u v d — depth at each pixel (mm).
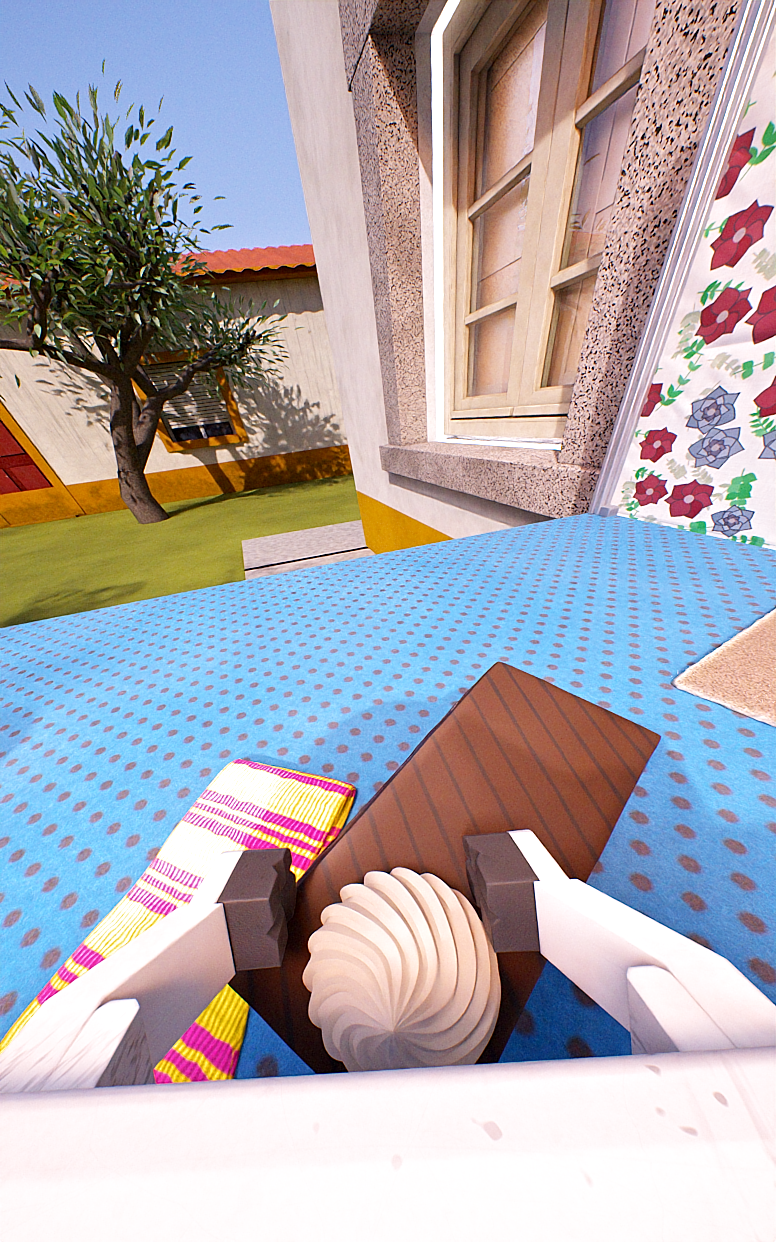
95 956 155
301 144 1449
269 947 67
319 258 1692
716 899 150
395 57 906
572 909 59
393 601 411
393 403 1472
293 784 205
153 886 176
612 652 292
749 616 312
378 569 497
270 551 3062
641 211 514
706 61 411
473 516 1248
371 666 312
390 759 228
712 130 330
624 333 590
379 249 1166
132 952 56
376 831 91
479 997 62
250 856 78
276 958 67
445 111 970
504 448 1112
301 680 307
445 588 424
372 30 870
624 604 351
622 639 305
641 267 537
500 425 1205
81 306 3065
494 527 1155
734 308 371
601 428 684
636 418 491
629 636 307
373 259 1221
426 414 1484
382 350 1396
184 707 294
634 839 173
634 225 527
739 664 254
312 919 81
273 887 69
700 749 209
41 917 173
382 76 920
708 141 334
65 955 159
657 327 421
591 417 695
